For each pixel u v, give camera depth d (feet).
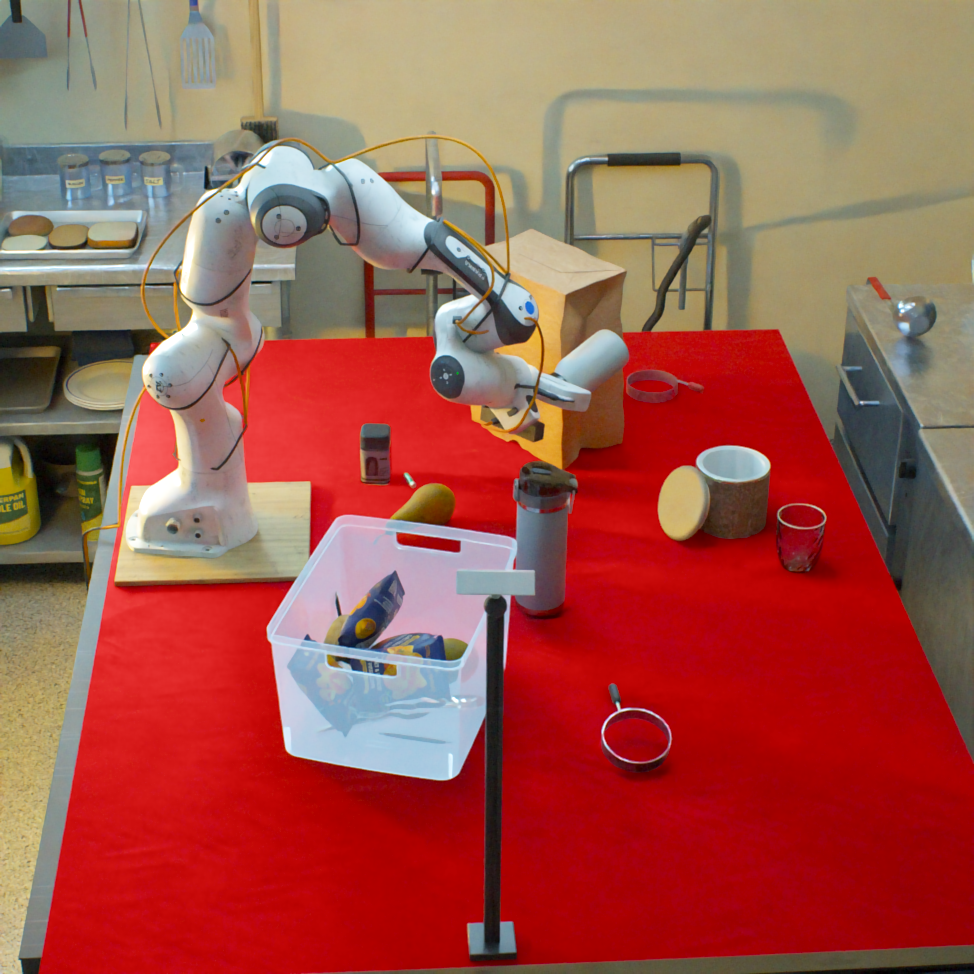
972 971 8.619
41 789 13.935
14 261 14.547
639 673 10.231
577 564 11.140
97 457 15.604
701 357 13.425
